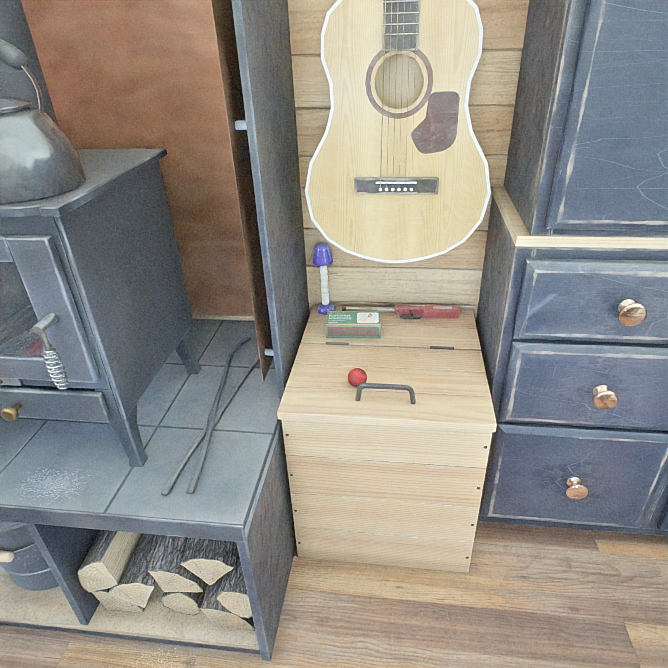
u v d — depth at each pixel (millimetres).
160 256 903
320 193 939
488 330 1032
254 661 974
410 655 974
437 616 1035
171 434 936
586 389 918
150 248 866
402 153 888
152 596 1038
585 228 771
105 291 739
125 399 804
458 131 860
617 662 952
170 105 1000
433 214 932
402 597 1071
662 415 927
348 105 861
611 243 793
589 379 906
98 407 784
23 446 923
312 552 1141
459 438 912
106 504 804
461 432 904
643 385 899
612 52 646
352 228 963
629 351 870
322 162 912
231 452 892
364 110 862
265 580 908
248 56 702
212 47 937
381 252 979
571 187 738
